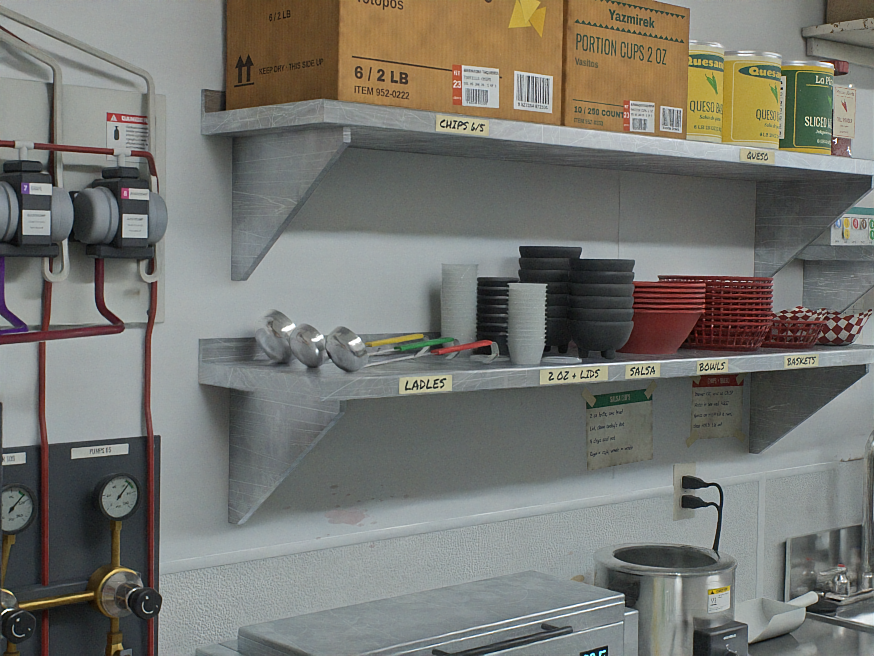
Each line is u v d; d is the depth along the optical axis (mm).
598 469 2585
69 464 1859
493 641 2020
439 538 2323
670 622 2296
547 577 2313
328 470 2162
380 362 1918
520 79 2002
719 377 2815
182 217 1968
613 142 2128
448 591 2203
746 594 2910
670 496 2728
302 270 2112
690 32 2707
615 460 2612
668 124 2255
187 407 1988
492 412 2395
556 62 2050
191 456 1996
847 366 2718
